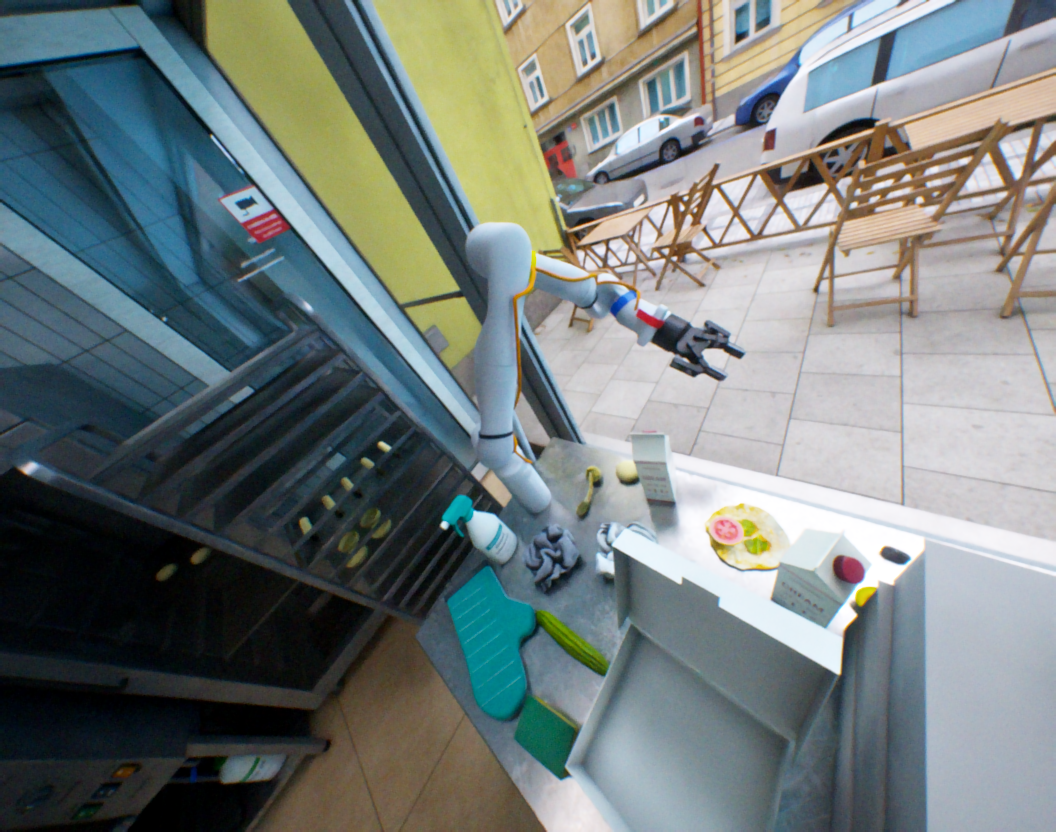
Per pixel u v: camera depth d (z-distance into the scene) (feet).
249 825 4.101
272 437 3.125
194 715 3.828
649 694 1.657
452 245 3.189
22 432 2.637
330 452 4.327
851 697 1.204
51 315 4.026
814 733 1.357
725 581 1.134
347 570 3.744
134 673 3.329
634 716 1.622
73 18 2.859
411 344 5.940
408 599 4.097
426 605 4.554
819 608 1.364
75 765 2.806
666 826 1.342
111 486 3.028
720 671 1.360
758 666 1.193
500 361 1.854
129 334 4.506
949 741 0.676
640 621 1.656
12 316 3.833
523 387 4.562
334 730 4.893
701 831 1.297
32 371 3.479
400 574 4.082
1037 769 0.617
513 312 1.741
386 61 2.247
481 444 2.156
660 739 1.527
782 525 1.955
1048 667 0.689
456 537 4.868
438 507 4.231
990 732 0.664
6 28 2.647
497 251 1.525
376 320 5.209
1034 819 0.586
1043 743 0.632
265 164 3.941
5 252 3.740
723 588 1.112
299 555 3.389
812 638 0.932
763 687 1.217
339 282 4.748
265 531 3.996
